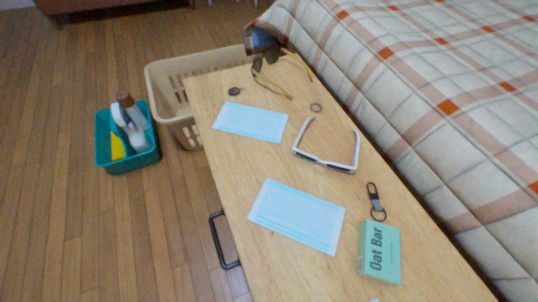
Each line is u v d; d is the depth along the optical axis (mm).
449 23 637
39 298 715
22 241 804
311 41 710
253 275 376
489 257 404
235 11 1798
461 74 491
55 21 1503
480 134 398
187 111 1178
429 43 564
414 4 695
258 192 459
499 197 372
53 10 1428
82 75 1302
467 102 430
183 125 862
